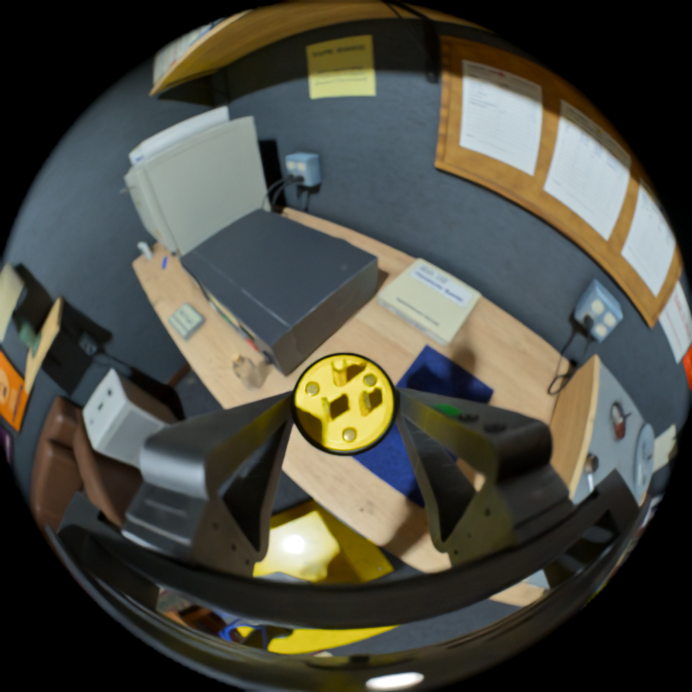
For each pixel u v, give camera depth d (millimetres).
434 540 65
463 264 585
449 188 455
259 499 70
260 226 578
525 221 377
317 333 475
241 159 533
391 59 226
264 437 75
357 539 961
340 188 663
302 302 428
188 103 467
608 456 206
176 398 1378
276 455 86
